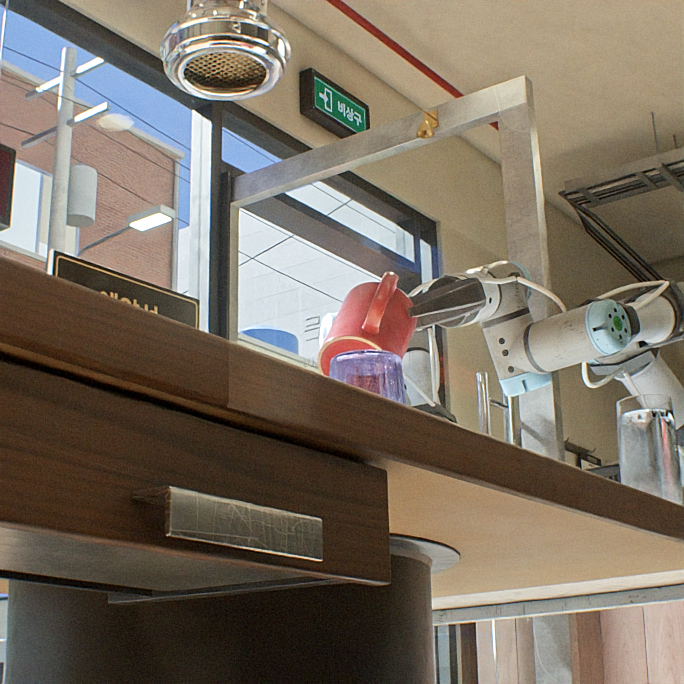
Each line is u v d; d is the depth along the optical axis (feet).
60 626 3.361
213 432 2.110
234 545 1.965
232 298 11.252
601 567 4.334
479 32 13.493
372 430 2.462
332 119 13.030
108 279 2.395
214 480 2.086
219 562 2.100
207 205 11.395
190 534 1.883
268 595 3.285
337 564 2.325
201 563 2.299
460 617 6.802
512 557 3.991
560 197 17.766
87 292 1.883
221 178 11.597
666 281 5.018
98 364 1.873
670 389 5.393
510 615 6.623
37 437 1.780
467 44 13.734
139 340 1.957
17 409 1.759
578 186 15.777
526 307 4.842
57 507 1.783
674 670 11.668
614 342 4.501
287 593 3.305
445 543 3.648
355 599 3.403
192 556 2.026
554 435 8.887
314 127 13.016
